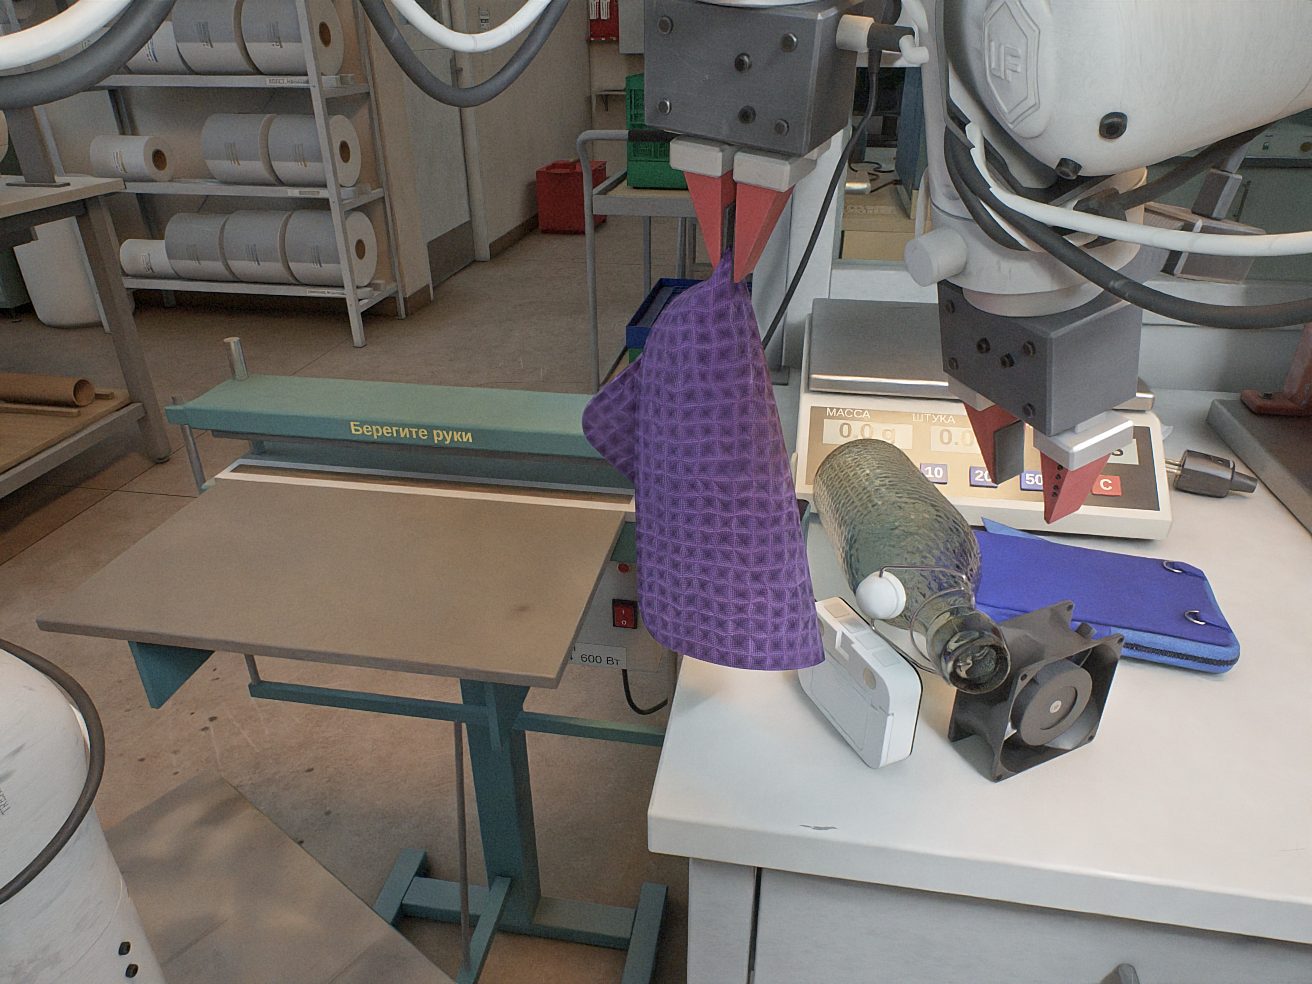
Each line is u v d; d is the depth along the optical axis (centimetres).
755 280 102.4
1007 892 46.0
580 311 426.2
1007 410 37.4
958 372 39.8
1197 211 36.5
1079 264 25.8
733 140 34.0
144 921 59.2
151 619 68.4
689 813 47.7
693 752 51.7
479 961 114.6
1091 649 48.7
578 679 186.7
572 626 67.5
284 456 97.0
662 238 571.1
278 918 59.4
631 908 138.3
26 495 260.4
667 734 53.1
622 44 676.5
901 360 80.8
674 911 137.8
